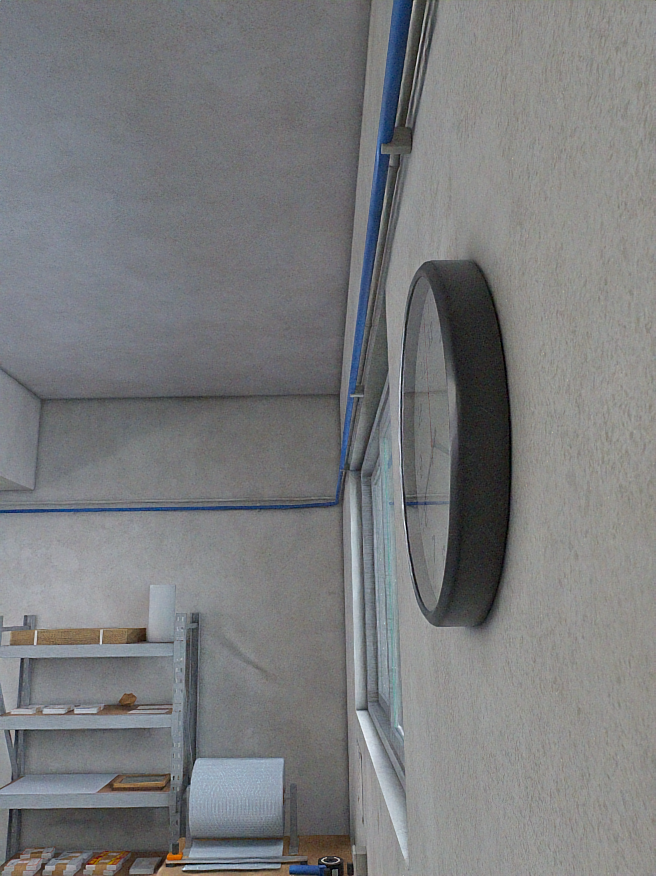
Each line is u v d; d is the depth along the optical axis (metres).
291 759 3.802
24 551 4.069
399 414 0.768
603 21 0.304
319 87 1.761
